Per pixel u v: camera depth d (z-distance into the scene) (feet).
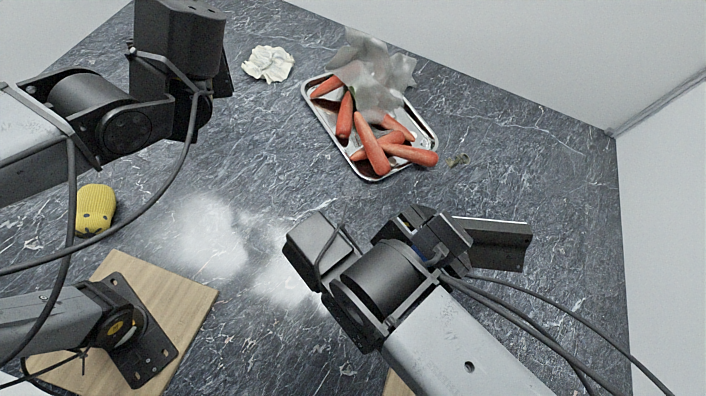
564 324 2.168
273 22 2.946
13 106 0.721
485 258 1.419
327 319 1.911
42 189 0.763
